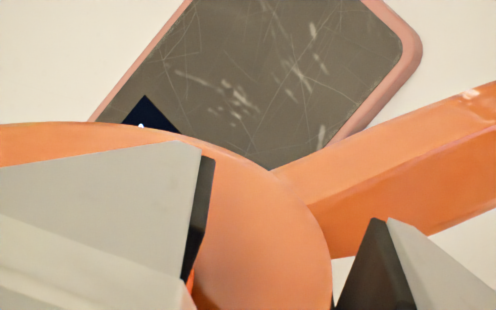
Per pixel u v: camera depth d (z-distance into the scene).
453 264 0.140
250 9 0.417
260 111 0.413
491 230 0.388
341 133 0.401
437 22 0.401
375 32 0.398
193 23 0.425
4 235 0.076
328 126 0.402
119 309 0.071
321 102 0.404
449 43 0.398
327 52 0.405
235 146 0.415
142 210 0.112
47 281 0.071
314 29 0.407
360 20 0.401
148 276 0.079
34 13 0.464
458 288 0.129
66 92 0.456
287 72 0.410
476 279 0.137
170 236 0.107
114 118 0.435
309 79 0.406
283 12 0.412
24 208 0.099
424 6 0.403
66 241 0.079
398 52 0.395
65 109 0.455
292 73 0.409
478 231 0.390
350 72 0.401
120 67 0.447
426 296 0.122
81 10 0.456
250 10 0.417
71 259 0.076
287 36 0.411
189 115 0.423
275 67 0.412
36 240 0.077
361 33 0.400
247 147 0.414
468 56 0.396
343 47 0.402
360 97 0.399
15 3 0.468
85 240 0.096
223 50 0.420
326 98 0.403
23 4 0.467
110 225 0.103
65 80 0.456
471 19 0.396
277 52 0.412
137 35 0.445
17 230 0.078
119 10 0.449
